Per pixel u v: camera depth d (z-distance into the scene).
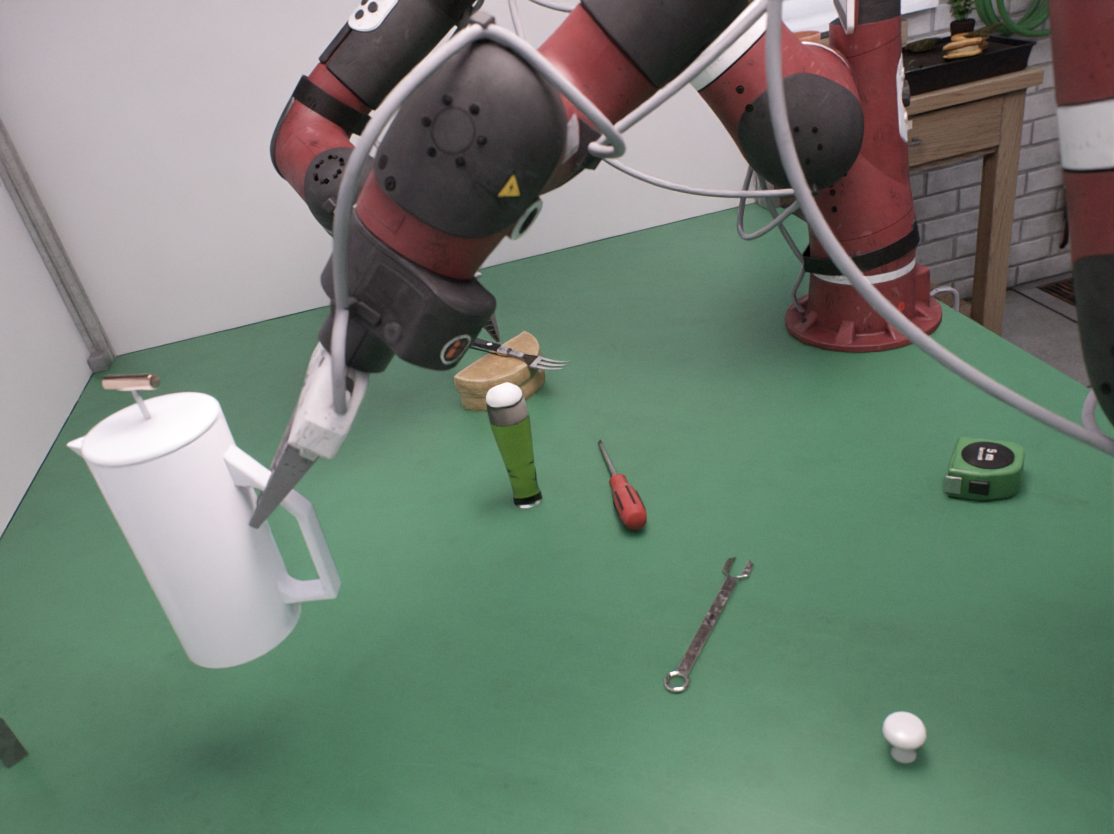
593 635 0.801
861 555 0.833
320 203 0.932
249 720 0.782
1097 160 0.417
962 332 1.164
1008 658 0.705
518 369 1.173
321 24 1.424
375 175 0.503
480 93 0.474
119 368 1.546
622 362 1.252
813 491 0.928
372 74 1.001
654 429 1.085
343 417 0.541
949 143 1.949
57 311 1.471
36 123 1.398
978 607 0.755
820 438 1.009
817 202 1.145
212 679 0.835
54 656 0.903
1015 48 1.877
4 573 1.050
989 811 0.599
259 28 1.406
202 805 0.712
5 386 1.234
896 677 0.706
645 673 0.753
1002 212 2.071
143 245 1.520
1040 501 0.857
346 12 1.424
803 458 0.981
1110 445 0.484
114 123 1.423
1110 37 0.392
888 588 0.791
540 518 0.967
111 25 1.360
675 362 1.225
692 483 0.976
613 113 0.614
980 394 1.032
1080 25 0.403
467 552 0.936
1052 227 2.771
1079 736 0.636
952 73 1.881
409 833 0.658
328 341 0.556
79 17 1.346
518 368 1.175
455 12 1.001
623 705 0.727
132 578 0.997
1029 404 0.482
